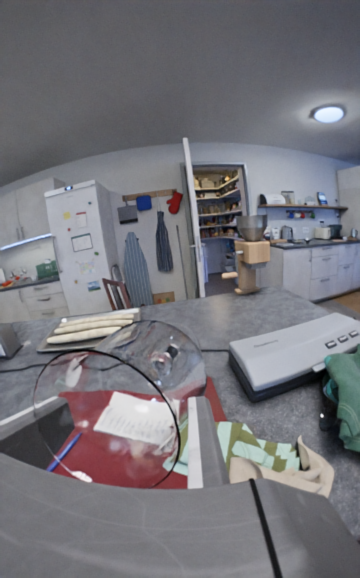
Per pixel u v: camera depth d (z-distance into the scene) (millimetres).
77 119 1238
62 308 2066
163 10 356
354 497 92
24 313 2031
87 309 2047
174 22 439
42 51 429
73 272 1919
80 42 466
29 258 2409
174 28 482
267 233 2570
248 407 318
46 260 2308
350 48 325
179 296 2805
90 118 1283
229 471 195
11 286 1945
